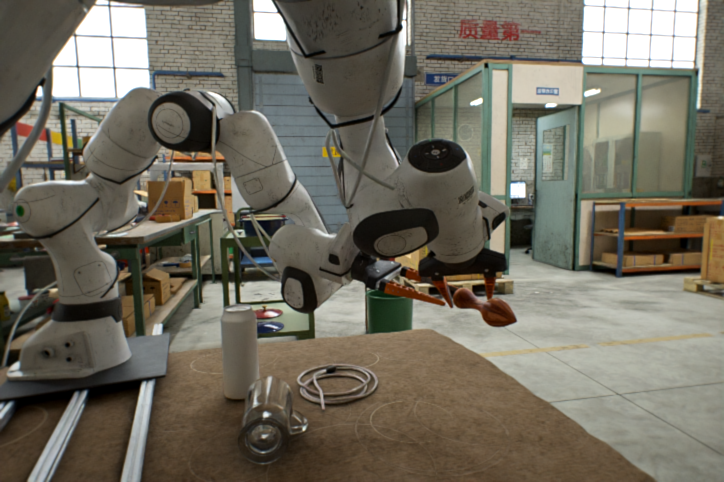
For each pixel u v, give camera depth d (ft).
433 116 22.878
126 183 2.971
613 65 18.194
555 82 17.805
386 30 1.293
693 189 29.819
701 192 29.962
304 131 24.450
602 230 18.567
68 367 3.026
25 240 7.429
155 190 11.983
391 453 2.199
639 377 8.340
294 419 2.544
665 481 5.403
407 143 25.581
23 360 2.990
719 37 28.944
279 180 2.796
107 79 23.146
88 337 3.014
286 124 24.233
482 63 17.293
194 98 2.588
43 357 2.964
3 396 2.700
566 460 2.119
